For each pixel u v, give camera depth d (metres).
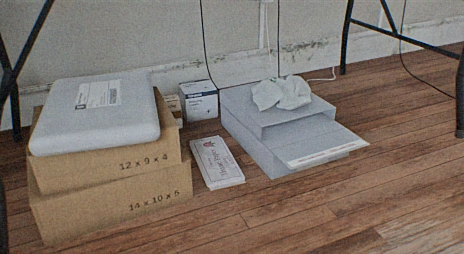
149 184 0.897
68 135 0.739
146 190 0.901
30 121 1.342
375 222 0.899
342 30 1.555
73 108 0.834
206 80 1.385
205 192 1.008
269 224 0.901
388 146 1.181
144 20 1.355
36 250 0.847
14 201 0.993
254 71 1.620
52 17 1.234
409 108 1.397
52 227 0.837
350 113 1.373
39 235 0.886
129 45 1.374
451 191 0.990
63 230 0.853
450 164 1.093
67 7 1.238
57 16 1.238
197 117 1.342
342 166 1.095
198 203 0.971
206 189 1.018
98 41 1.325
